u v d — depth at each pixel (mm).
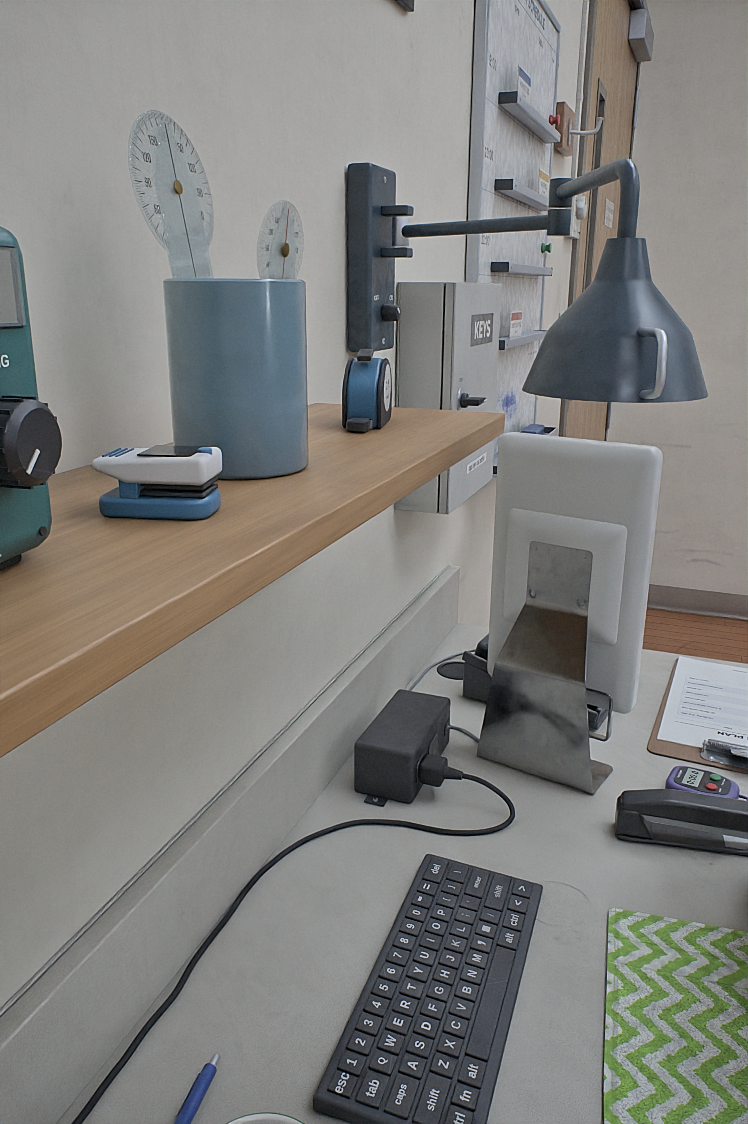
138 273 596
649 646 3256
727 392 3320
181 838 724
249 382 504
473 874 815
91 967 600
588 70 2113
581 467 925
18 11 473
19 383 338
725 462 3394
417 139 1079
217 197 676
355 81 889
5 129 474
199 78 636
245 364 500
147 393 621
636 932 755
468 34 1223
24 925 563
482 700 1177
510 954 722
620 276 590
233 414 508
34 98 491
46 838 574
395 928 744
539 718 978
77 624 298
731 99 3048
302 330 524
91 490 494
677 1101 598
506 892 794
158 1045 645
